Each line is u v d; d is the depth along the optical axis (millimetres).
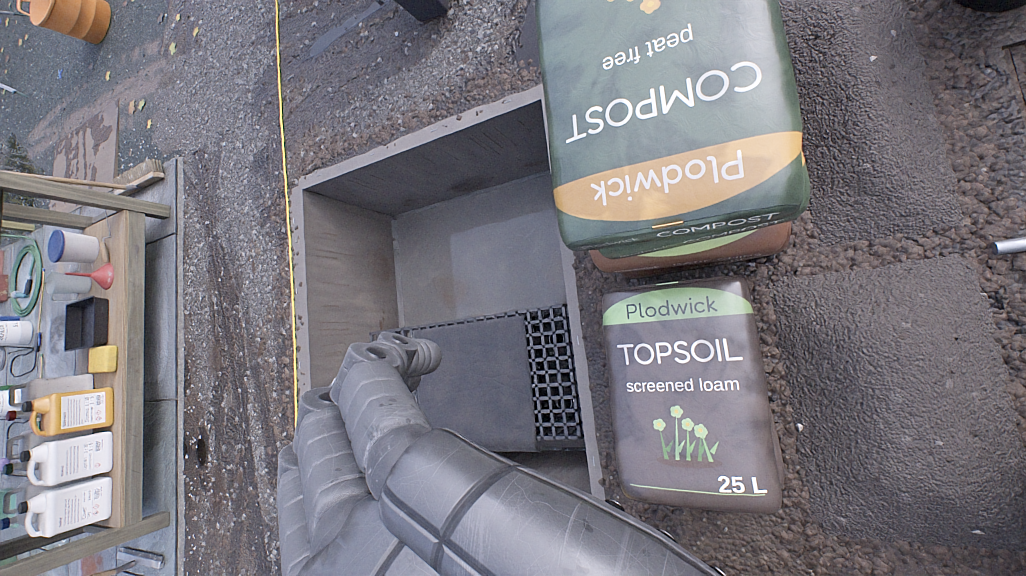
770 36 653
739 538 1084
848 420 947
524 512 66
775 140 638
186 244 2352
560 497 69
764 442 889
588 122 759
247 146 2164
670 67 701
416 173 1914
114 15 2993
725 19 675
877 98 950
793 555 1031
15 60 3869
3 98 3940
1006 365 893
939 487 857
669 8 709
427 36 1679
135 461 2101
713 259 970
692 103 685
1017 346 883
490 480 70
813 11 1055
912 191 952
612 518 68
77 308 2337
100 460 2037
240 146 2191
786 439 1050
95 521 1993
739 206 658
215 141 2299
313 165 1917
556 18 813
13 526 3020
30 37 3735
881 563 954
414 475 71
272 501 1880
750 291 1114
